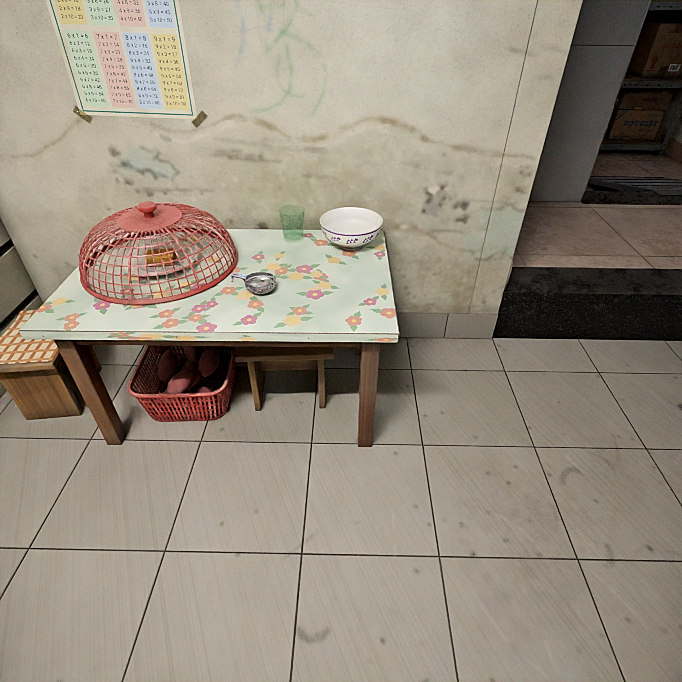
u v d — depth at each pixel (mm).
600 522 1056
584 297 1465
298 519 1056
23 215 1332
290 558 985
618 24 1638
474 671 827
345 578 954
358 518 1059
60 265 1437
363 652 849
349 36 1042
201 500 1093
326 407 1333
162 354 1427
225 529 1036
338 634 872
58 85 1116
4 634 868
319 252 1201
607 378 1438
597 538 1025
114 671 823
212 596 924
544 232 1808
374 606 911
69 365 1036
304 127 1167
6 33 1050
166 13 1020
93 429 1262
